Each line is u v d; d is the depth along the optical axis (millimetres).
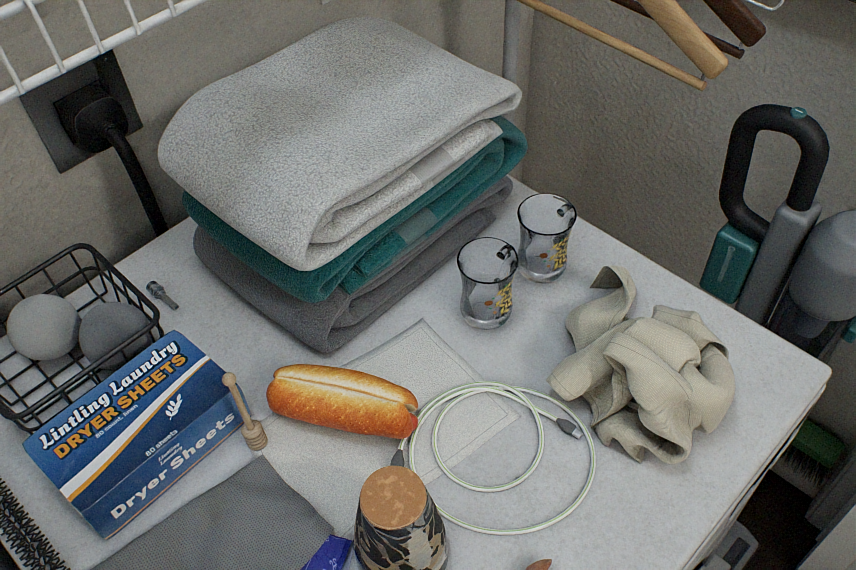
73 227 1004
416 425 766
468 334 852
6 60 429
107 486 688
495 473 749
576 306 871
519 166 1796
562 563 693
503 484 742
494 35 1453
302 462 763
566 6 1441
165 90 995
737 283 1050
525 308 871
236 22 1019
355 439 777
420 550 631
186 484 753
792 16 1152
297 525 707
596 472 746
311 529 701
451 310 873
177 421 726
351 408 742
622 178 1599
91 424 727
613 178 1618
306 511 714
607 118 1531
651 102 1431
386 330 859
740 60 1254
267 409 802
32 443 717
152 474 717
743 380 804
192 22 972
